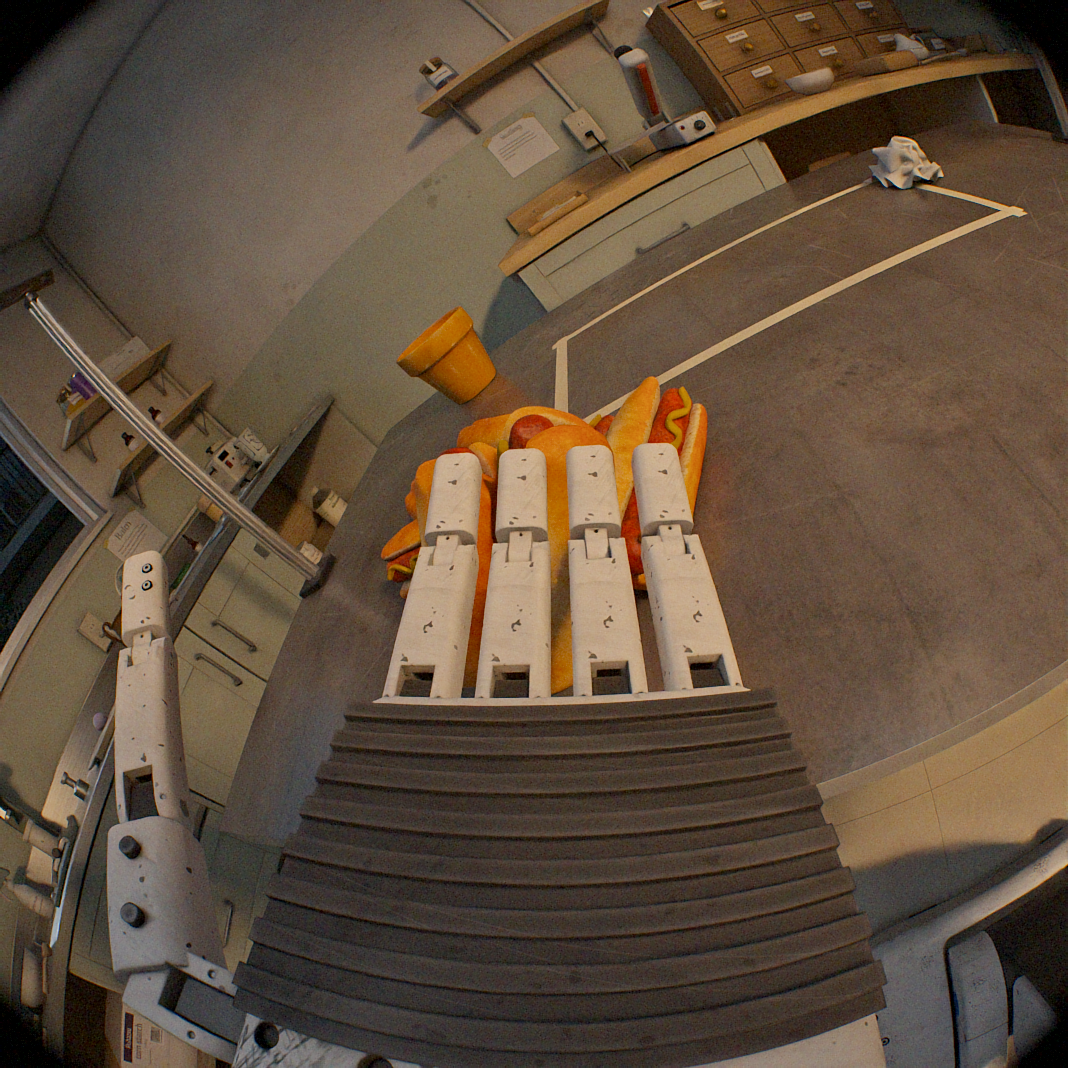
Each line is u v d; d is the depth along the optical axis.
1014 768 0.445
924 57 0.408
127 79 0.610
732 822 0.051
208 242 1.215
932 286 0.257
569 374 0.569
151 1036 0.349
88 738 0.887
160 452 0.514
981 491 0.164
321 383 1.656
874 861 0.533
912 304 0.263
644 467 0.134
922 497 0.188
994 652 0.126
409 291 1.413
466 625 0.114
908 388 0.229
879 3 0.375
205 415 1.718
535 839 0.053
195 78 0.729
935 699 0.136
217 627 1.003
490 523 0.232
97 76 0.490
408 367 0.710
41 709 0.789
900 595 0.171
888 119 0.777
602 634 0.100
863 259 0.338
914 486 0.194
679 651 0.095
